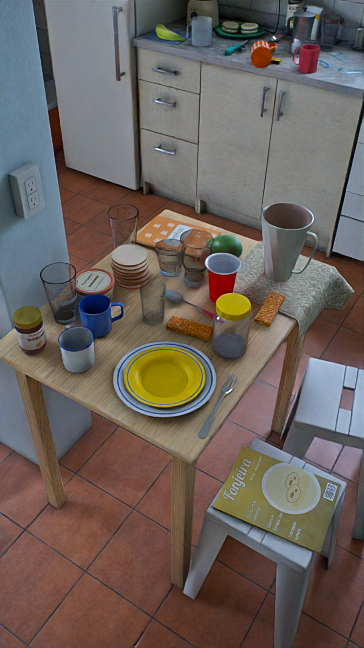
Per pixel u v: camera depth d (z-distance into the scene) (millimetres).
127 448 2104
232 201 3107
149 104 3042
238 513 1421
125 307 1553
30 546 1823
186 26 3010
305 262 1709
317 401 1697
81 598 1707
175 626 1653
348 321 2638
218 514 1423
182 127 3011
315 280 1644
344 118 2521
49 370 1378
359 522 1810
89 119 3284
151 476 2018
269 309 1530
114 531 1865
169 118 3023
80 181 3565
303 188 2828
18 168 1356
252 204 3047
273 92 2631
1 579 1745
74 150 3491
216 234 1805
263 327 1502
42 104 1350
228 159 2969
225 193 3102
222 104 2807
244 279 1644
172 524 1506
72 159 3545
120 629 1645
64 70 3179
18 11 1195
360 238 2824
